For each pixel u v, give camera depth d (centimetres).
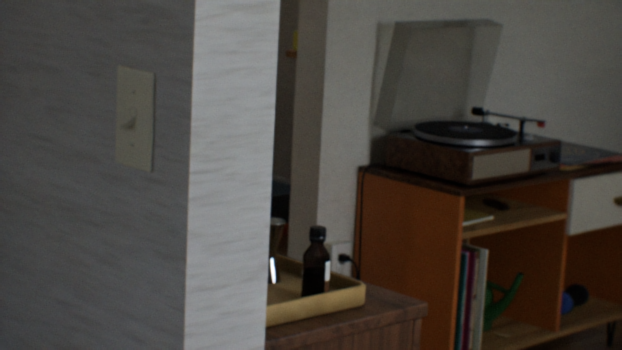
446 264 389.2
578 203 418.5
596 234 463.9
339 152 406.1
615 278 459.8
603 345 473.1
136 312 161.6
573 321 438.4
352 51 402.5
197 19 148.6
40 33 171.2
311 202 405.7
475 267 394.5
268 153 158.9
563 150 442.6
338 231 411.6
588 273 467.9
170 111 153.0
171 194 154.3
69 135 168.5
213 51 150.8
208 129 152.3
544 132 471.8
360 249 411.5
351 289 191.7
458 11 431.0
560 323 435.7
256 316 162.1
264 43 155.6
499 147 392.7
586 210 422.1
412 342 198.0
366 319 189.1
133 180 159.4
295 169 409.5
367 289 202.4
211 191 154.1
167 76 152.8
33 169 175.4
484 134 397.5
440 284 391.6
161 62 153.4
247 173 157.3
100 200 164.8
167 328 157.4
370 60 408.2
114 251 163.7
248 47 154.1
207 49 150.2
